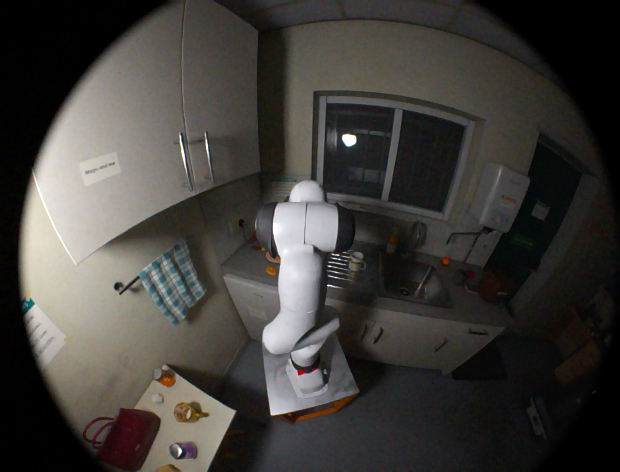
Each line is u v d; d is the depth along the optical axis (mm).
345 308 986
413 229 1079
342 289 931
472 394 1052
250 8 337
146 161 276
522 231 1017
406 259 1180
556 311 1055
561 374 737
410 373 1319
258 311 1161
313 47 634
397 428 949
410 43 497
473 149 801
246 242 1277
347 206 1257
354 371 1365
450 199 1086
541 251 1009
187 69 250
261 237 335
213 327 1042
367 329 1055
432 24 357
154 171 307
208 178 477
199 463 331
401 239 1254
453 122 796
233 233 1110
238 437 855
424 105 780
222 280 1090
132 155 236
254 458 751
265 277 979
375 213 1185
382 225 1235
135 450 229
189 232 762
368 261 1150
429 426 918
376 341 1114
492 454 564
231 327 1253
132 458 202
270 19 457
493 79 443
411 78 635
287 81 801
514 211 695
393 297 885
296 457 795
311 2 345
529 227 968
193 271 757
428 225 1129
